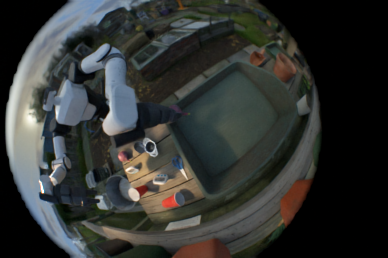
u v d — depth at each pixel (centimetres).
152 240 13.3
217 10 118.1
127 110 20.3
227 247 5.7
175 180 46.2
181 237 11.4
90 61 25.9
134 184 56.0
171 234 12.5
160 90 164.4
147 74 160.5
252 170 20.6
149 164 54.2
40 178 10.6
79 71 31.0
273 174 20.9
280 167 19.0
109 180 84.6
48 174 160.5
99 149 213.7
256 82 32.8
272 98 26.7
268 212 5.1
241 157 34.2
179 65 158.6
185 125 49.3
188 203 40.5
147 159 55.4
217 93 44.8
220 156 39.3
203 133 44.8
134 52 240.0
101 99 67.6
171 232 13.3
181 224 34.2
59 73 325.3
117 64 22.6
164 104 155.0
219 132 41.6
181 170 45.5
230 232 7.7
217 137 41.6
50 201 9.2
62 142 38.7
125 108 20.0
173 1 252.1
